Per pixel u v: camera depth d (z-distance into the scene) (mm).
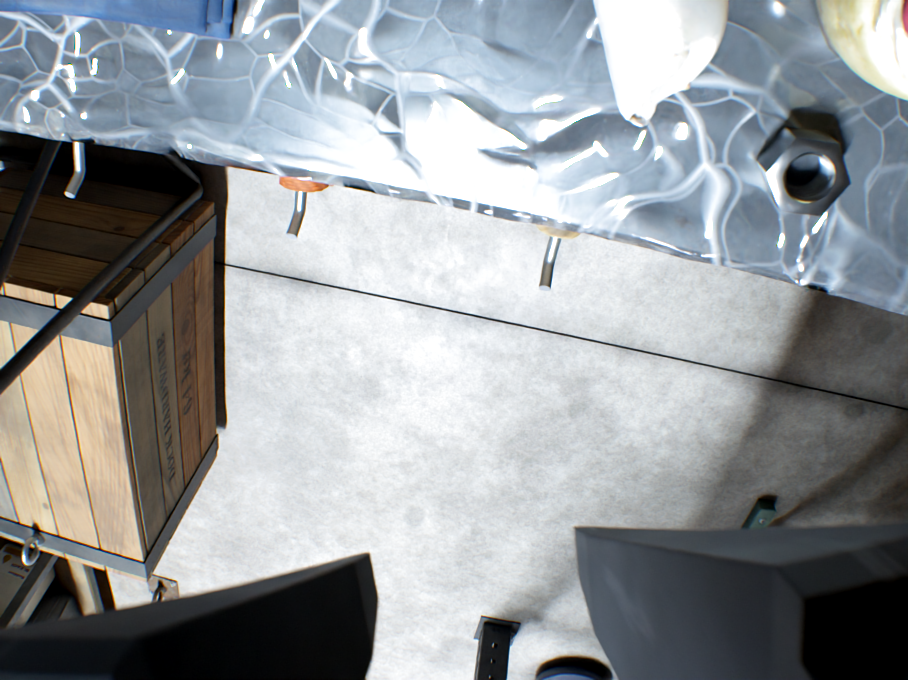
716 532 87
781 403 1417
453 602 1873
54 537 1255
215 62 280
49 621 68
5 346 1020
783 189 262
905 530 59
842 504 1541
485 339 1425
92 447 1108
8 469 1176
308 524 1779
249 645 77
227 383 1569
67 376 1034
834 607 50
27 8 264
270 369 1533
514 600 1838
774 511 1528
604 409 1479
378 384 1517
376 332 1449
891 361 1331
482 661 1787
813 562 55
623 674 102
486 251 1325
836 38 228
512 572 1779
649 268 1300
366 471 1654
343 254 1365
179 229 1165
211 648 69
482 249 1324
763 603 59
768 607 58
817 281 298
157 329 1139
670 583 80
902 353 1318
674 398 1443
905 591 50
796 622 52
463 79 274
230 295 1446
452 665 2038
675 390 1433
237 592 86
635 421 1485
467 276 1357
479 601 1857
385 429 1579
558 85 270
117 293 982
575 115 275
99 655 55
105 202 1207
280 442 1642
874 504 1530
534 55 265
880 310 1277
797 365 1365
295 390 1554
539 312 1378
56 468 1151
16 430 1117
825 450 1466
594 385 1450
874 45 209
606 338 1390
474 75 272
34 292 957
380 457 1625
